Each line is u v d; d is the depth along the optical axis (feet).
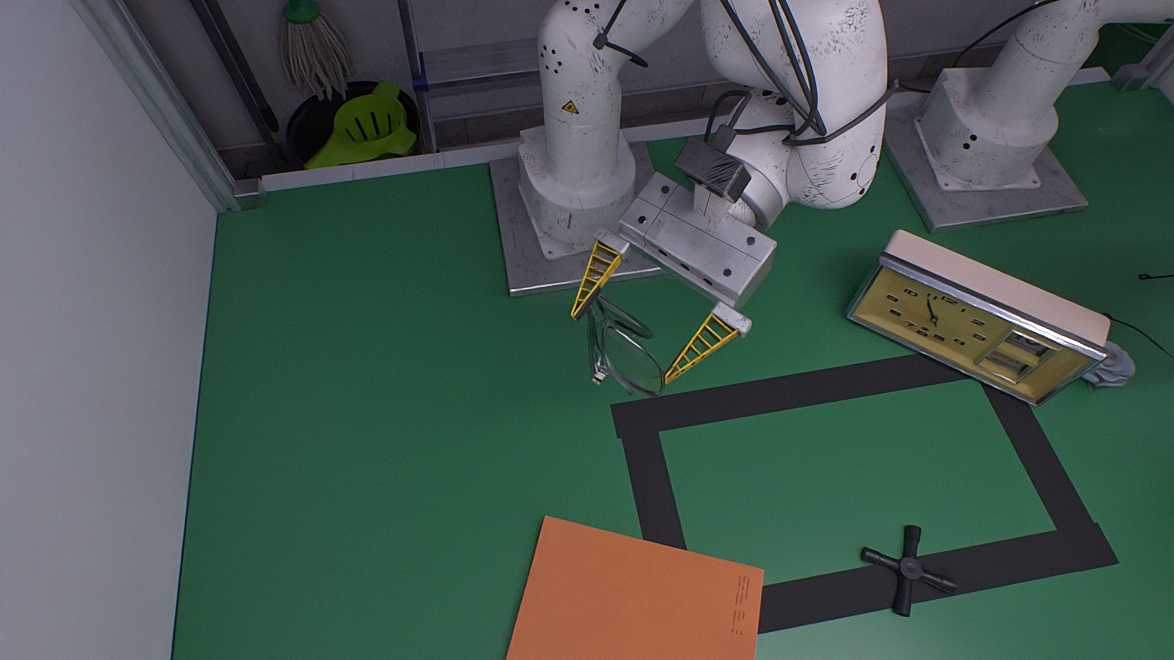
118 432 1.920
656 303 2.629
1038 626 2.059
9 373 1.547
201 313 2.547
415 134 5.149
